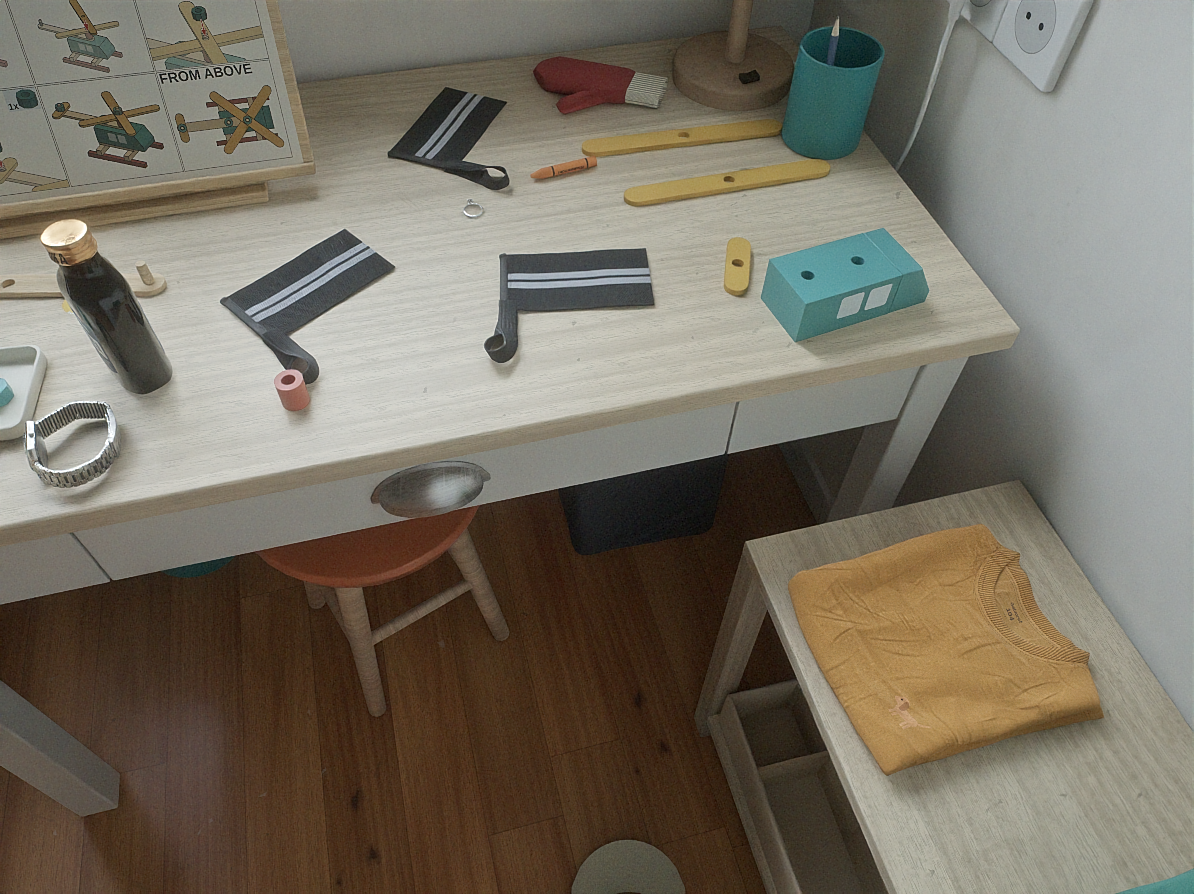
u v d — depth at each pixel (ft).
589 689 3.970
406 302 2.549
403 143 3.013
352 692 3.941
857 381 2.662
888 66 3.199
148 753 3.761
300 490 2.378
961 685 2.362
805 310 2.382
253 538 2.487
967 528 2.665
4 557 2.277
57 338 2.437
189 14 2.587
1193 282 2.139
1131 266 2.311
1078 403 2.597
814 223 2.803
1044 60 2.417
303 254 2.652
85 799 3.475
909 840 2.205
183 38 2.607
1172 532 2.351
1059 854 2.191
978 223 2.880
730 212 2.830
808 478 4.521
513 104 3.187
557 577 4.315
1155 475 2.369
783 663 4.063
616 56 3.403
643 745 3.820
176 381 2.349
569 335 2.480
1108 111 2.286
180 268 2.620
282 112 2.745
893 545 2.610
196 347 2.426
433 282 2.603
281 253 2.670
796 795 3.435
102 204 2.721
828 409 2.739
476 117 3.110
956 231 3.000
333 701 3.914
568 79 3.201
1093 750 2.352
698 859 3.544
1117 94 2.248
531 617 4.182
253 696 3.922
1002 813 2.249
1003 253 2.790
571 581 4.303
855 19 3.348
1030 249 2.667
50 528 2.110
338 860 3.517
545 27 3.409
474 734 3.836
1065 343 2.601
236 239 2.705
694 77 3.184
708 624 4.176
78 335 2.445
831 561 2.692
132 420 2.265
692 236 2.753
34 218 2.688
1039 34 2.415
